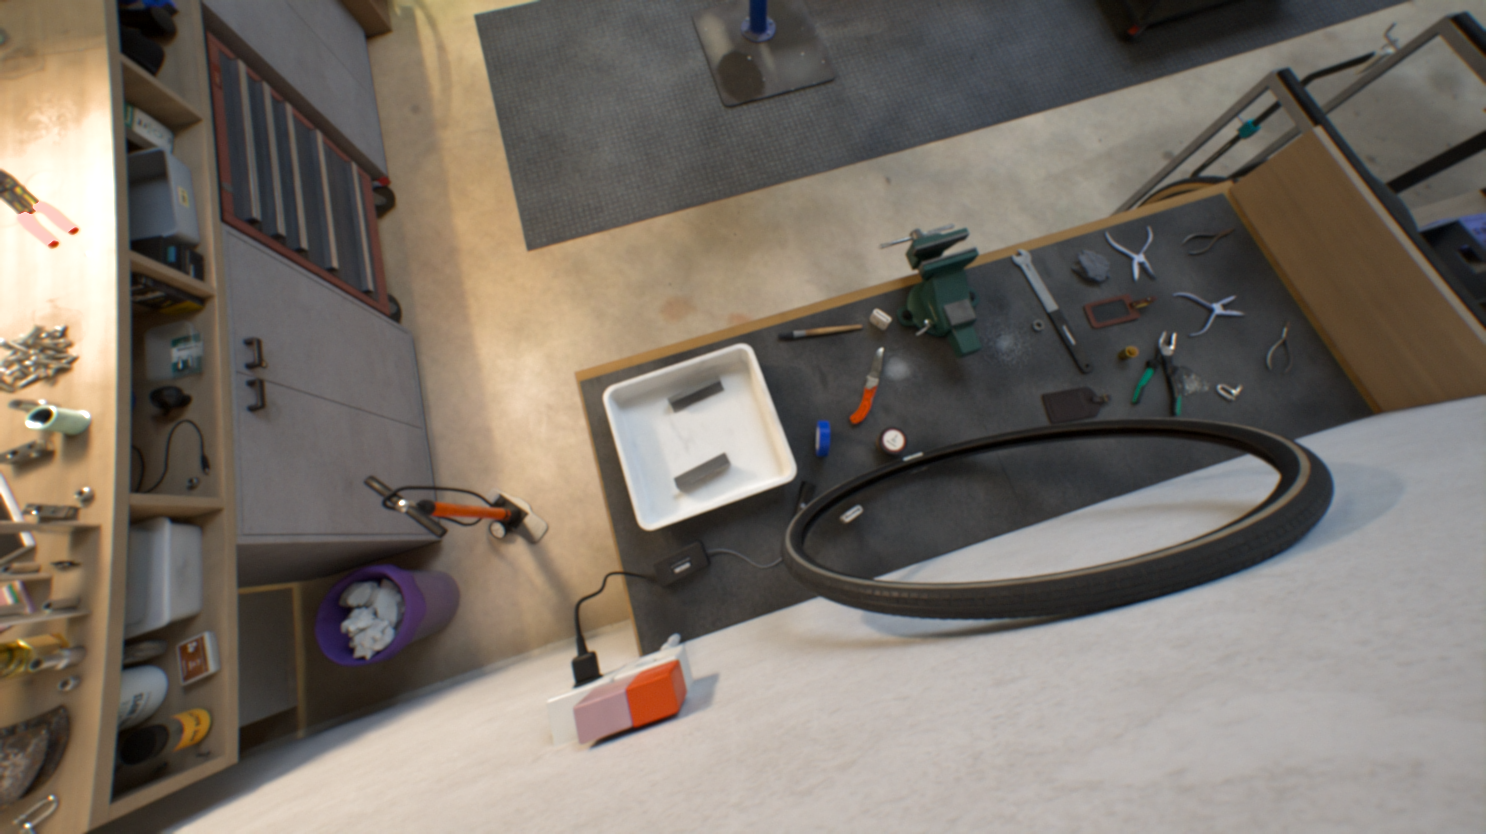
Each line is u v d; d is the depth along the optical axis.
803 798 0.317
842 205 2.296
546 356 2.104
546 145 2.381
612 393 1.139
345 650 1.557
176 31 1.499
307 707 1.764
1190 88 2.460
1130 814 0.224
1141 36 2.542
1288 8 2.573
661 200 2.301
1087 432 0.997
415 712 1.362
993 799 0.260
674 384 1.191
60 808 0.841
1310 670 0.290
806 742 0.394
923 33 2.554
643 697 0.558
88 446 0.991
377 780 0.744
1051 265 1.277
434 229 2.265
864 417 1.173
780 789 0.336
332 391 1.559
